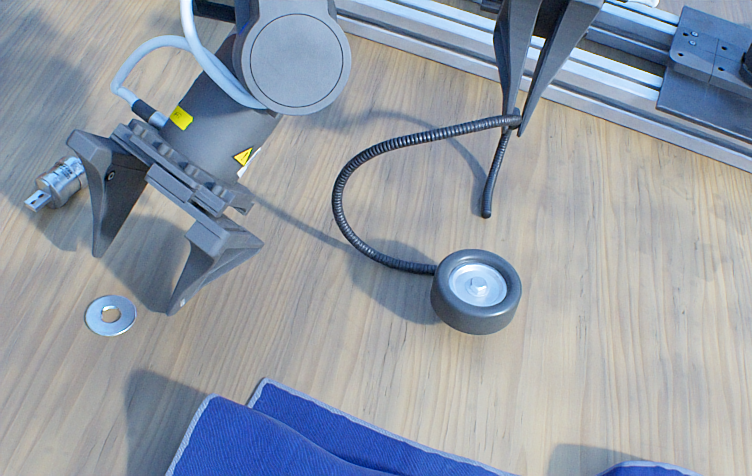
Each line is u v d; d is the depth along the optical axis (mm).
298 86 429
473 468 512
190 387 536
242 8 453
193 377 541
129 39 780
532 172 706
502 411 547
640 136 755
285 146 698
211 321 572
